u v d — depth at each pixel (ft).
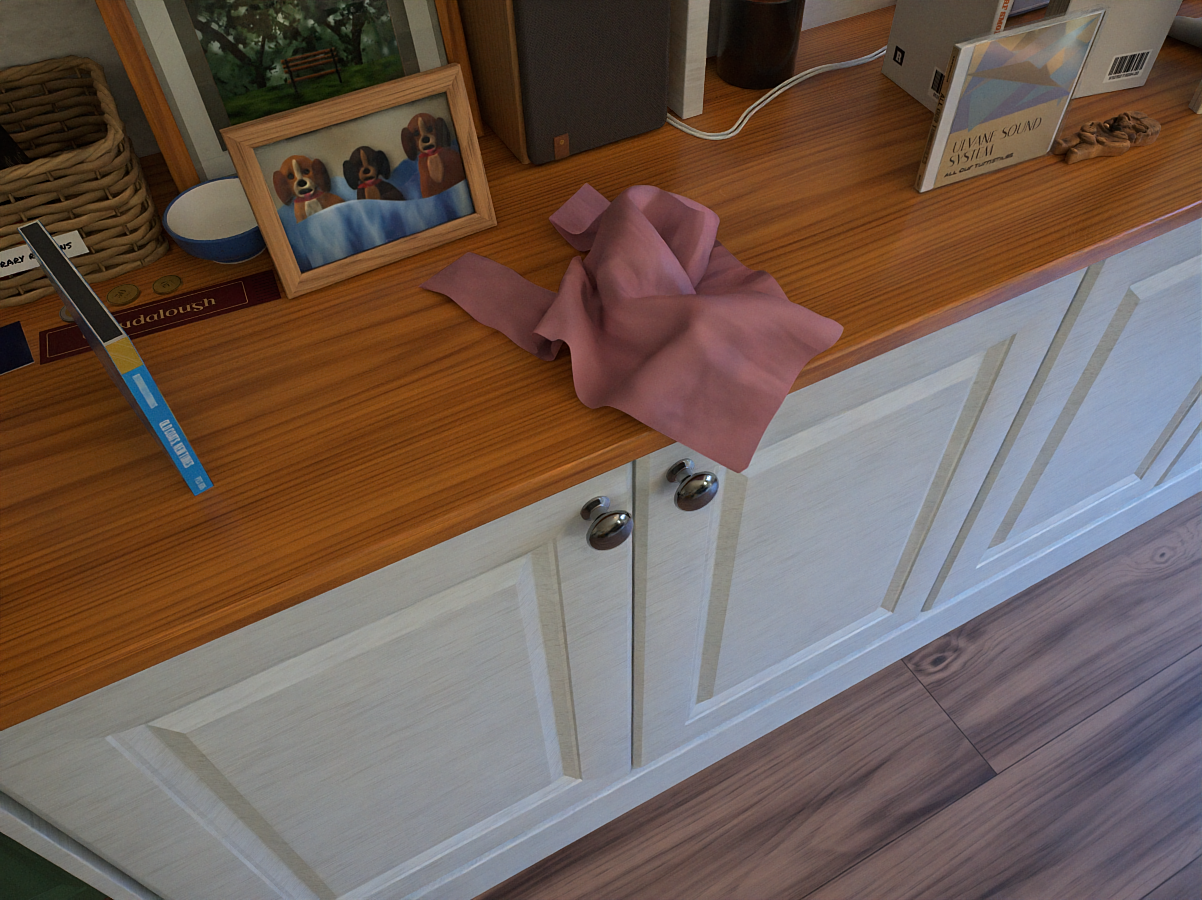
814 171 2.502
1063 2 2.496
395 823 2.718
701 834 3.663
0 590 1.646
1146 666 4.107
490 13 2.317
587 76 2.400
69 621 1.599
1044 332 2.571
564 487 1.851
